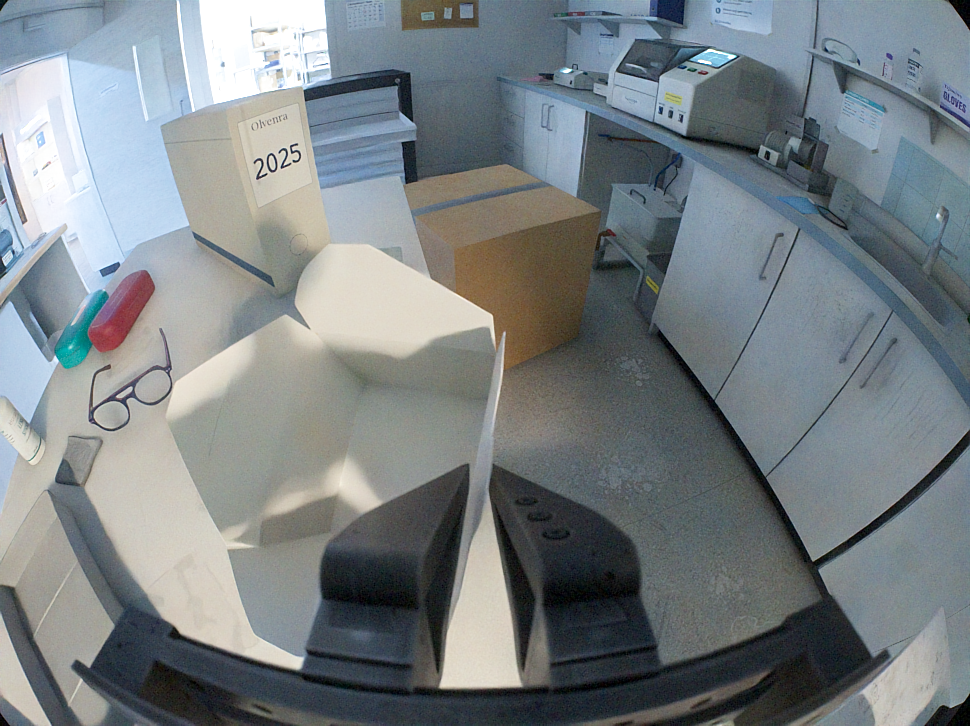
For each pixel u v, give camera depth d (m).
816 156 0.921
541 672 0.057
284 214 0.417
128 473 0.279
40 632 0.123
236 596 0.219
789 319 0.937
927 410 0.480
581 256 1.426
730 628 0.846
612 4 1.884
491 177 1.551
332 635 0.055
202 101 2.178
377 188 0.730
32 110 1.985
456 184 1.491
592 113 1.758
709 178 1.123
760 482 1.197
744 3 0.992
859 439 0.709
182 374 0.375
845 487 0.753
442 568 0.102
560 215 1.280
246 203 0.372
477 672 0.196
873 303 0.628
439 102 2.838
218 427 0.162
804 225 0.778
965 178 0.392
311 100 1.947
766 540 1.033
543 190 1.448
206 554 0.238
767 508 1.118
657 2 1.329
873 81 0.602
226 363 0.165
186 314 0.456
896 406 0.582
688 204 1.270
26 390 0.824
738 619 0.861
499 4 2.294
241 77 3.259
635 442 1.360
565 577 0.063
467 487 0.135
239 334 0.421
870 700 0.129
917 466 0.503
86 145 1.550
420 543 0.072
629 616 0.058
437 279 1.311
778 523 1.070
